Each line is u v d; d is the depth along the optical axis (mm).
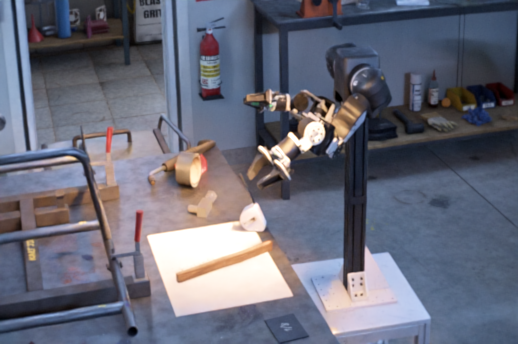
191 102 5199
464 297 4035
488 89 5545
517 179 5124
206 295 2288
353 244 3068
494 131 5196
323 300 3089
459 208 4820
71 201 2758
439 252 4406
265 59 5243
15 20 4925
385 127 5068
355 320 2994
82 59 7383
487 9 4926
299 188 5094
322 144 2508
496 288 4092
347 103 2681
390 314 3018
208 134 5300
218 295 2287
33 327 2019
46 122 6125
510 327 3808
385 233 4596
